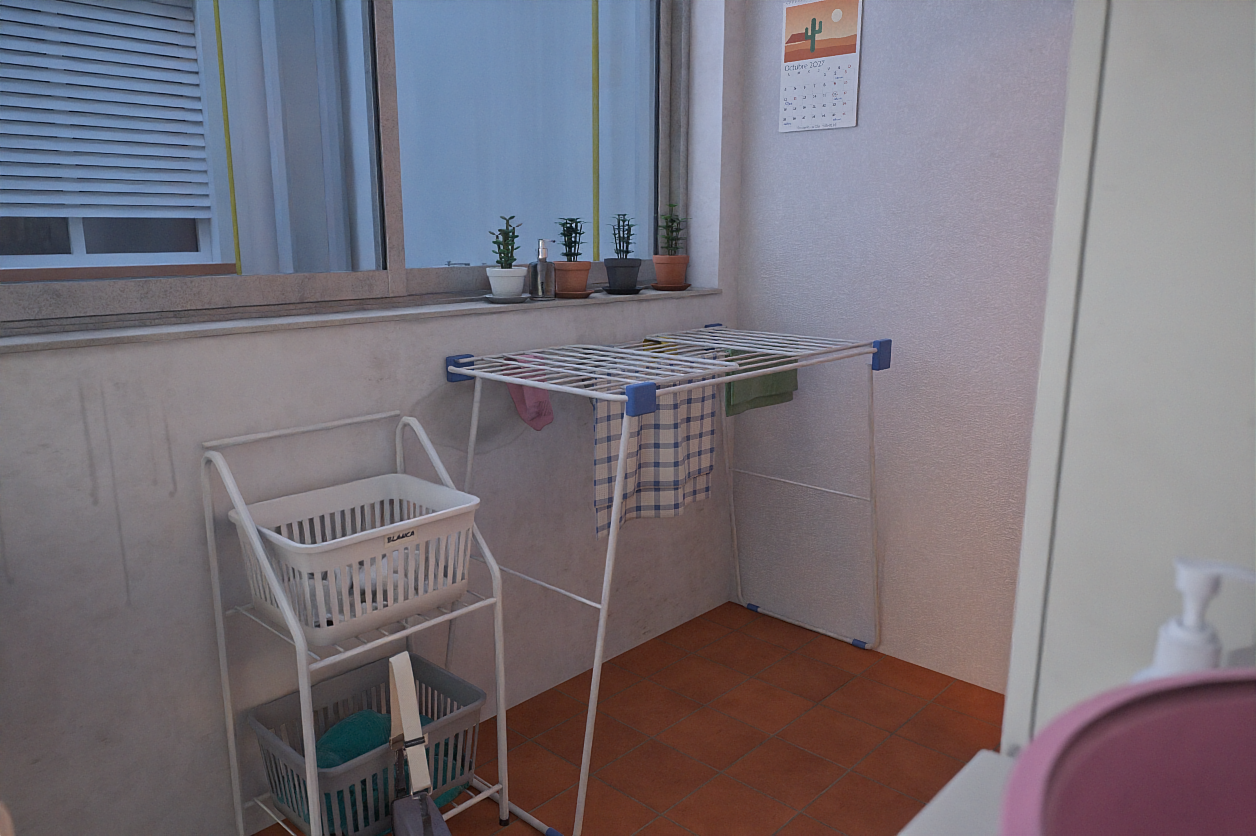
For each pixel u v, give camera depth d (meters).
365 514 1.831
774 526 2.779
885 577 2.544
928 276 2.325
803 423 2.651
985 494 2.311
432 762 1.705
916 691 2.374
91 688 1.548
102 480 1.513
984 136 2.177
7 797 1.478
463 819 1.859
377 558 1.546
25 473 1.429
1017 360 2.205
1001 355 2.229
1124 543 0.545
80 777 1.556
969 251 2.244
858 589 2.610
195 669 1.677
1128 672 0.555
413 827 1.520
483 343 2.058
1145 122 0.504
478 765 2.046
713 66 2.556
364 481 1.825
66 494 1.476
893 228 2.370
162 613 1.618
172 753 1.668
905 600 2.512
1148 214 0.510
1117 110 0.513
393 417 1.912
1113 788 0.377
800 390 2.641
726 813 1.879
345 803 1.574
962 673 2.429
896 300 2.395
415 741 1.473
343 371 1.810
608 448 1.900
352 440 1.848
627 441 1.681
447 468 2.035
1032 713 0.603
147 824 1.653
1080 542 0.563
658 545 2.635
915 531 2.460
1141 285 0.518
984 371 2.264
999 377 2.241
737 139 2.630
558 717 2.246
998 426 2.261
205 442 1.598
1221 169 0.484
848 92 2.391
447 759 1.735
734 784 1.977
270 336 1.690
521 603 2.265
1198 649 0.444
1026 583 0.591
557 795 1.939
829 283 2.523
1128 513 0.541
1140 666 0.550
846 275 2.483
